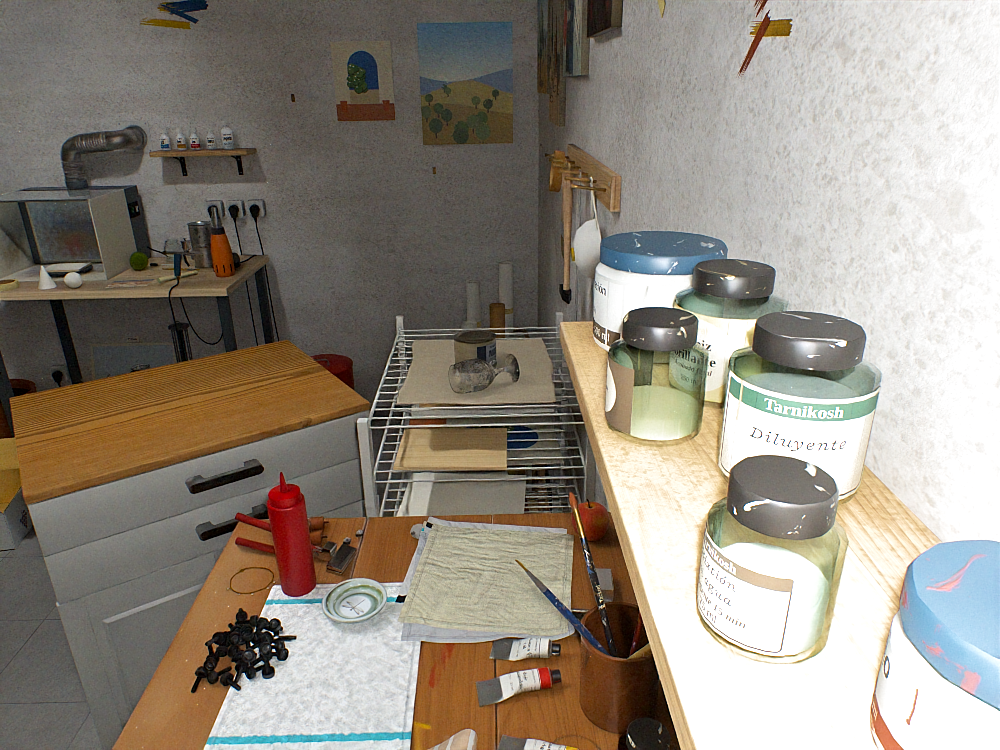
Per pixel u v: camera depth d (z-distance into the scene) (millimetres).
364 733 869
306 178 3059
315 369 2040
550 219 2540
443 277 3236
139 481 1548
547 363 1705
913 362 385
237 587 1134
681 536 368
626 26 1130
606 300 599
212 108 2945
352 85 2899
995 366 322
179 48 2856
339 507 1870
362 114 2943
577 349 626
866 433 374
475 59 2868
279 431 1702
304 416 1750
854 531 369
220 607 1091
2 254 2823
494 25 2822
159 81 2902
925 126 370
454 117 2952
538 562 1172
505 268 2960
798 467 287
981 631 208
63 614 1541
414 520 1299
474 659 984
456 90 2912
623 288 580
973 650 203
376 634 1026
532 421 1983
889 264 406
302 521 1064
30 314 3276
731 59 656
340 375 3115
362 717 892
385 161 3036
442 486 1672
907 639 232
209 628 1049
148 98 2927
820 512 264
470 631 1032
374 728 876
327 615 1032
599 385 551
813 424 363
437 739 865
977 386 335
